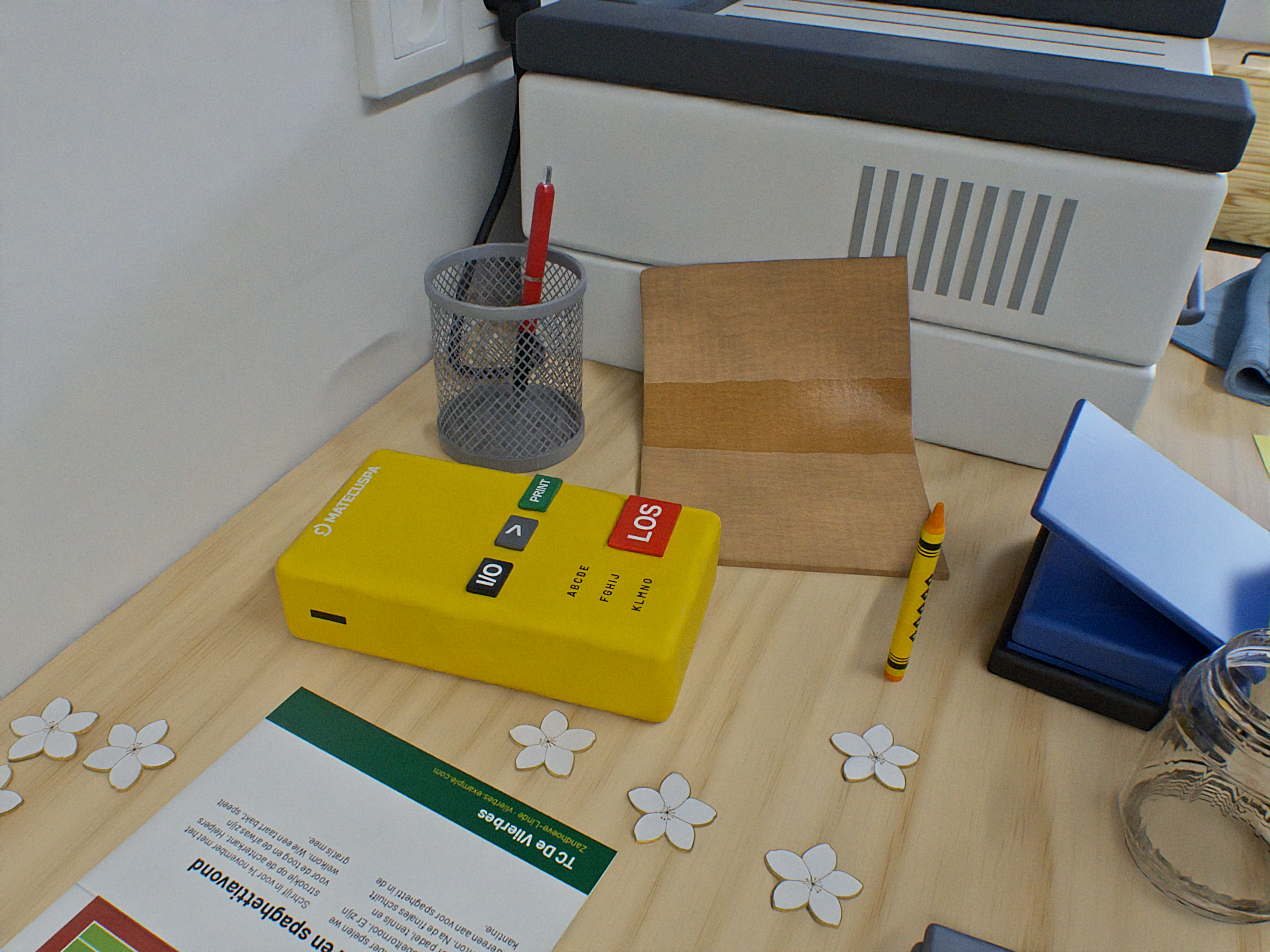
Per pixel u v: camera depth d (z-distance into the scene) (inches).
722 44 20.01
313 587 16.17
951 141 19.28
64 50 14.17
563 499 17.76
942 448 22.71
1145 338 19.68
